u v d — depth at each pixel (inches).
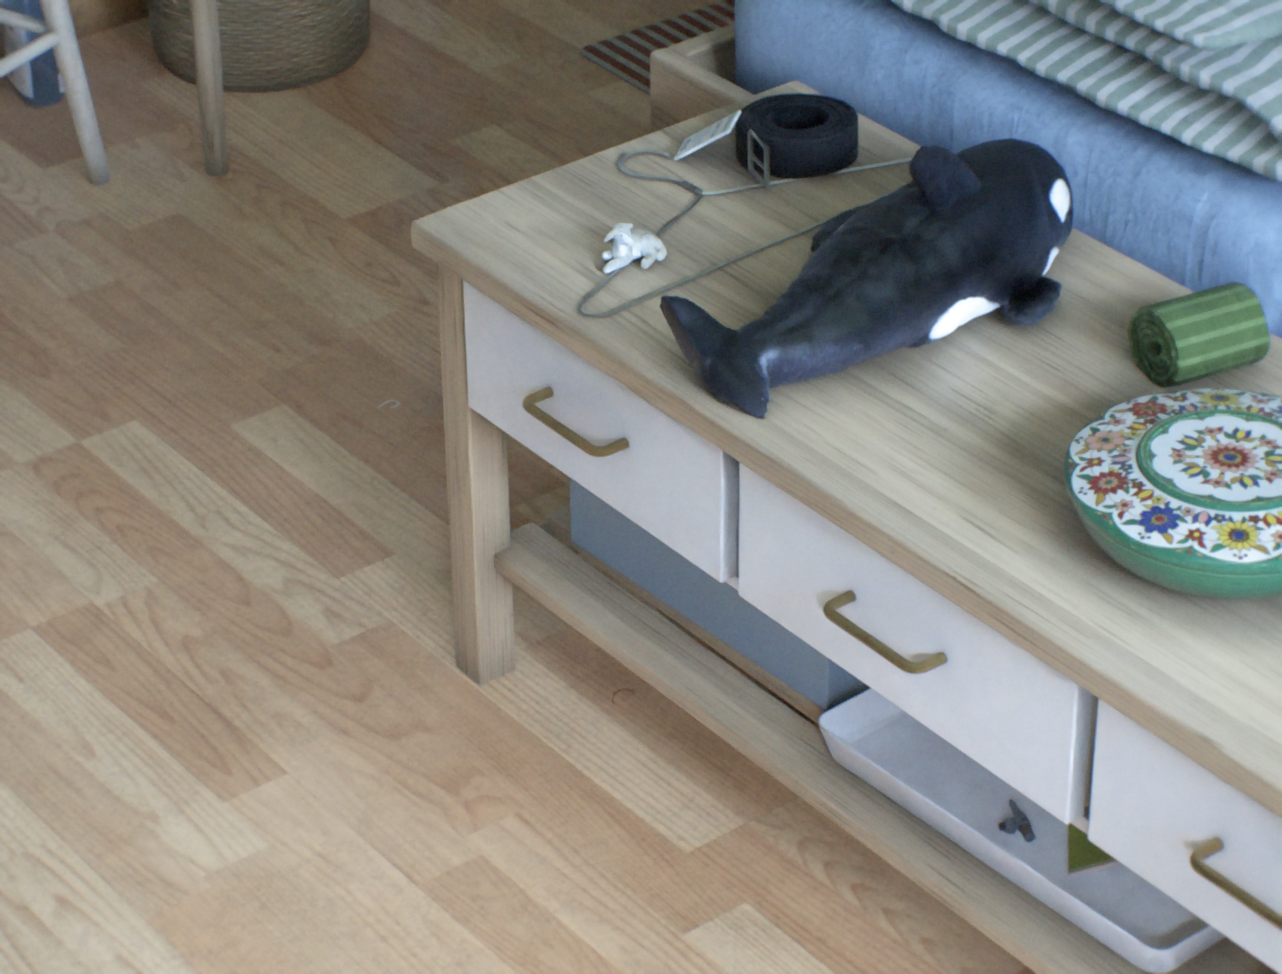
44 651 123.38
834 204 112.97
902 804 106.36
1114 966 100.31
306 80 161.06
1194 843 91.19
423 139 156.70
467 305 112.25
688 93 127.87
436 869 112.81
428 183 153.11
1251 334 102.63
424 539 129.17
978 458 99.85
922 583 97.06
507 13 167.87
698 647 113.95
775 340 102.42
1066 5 113.32
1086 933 101.56
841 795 107.22
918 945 109.33
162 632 124.29
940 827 105.15
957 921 110.30
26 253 148.14
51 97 160.75
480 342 112.41
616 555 117.41
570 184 114.36
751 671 113.48
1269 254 108.05
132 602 125.91
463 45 164.91
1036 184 107.57
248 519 130.45
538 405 110.82
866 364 104.37
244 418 136.58
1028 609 93.41
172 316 143.44
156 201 151.98
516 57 163.74
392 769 117.33
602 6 168.41
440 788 116.42
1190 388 102.98
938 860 104.48
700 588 114.07
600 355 105.77
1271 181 109.04
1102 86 111.97
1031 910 102.47
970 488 98.51
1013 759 96.49
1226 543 91.69
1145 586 94.27
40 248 148.50
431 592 126.22
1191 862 89.60
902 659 97.15
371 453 134.28
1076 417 101.67
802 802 115.55
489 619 120.03
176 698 120.91
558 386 109.39
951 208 105.04
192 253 147.97
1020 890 103.25
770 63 125.62
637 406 105.99
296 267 146.83
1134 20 111.91
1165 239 111.63
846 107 115.81
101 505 131.39
